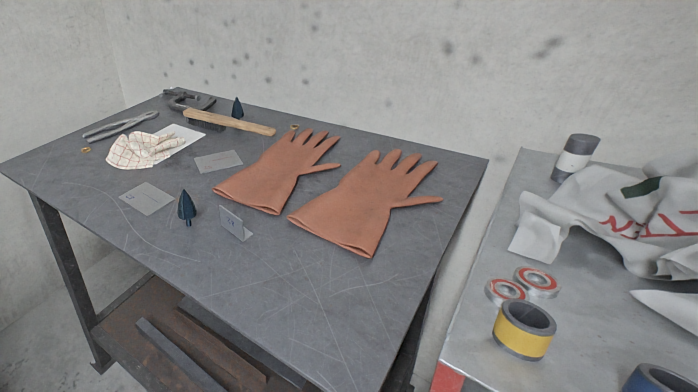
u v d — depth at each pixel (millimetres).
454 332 453
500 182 852
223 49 1183
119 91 1631
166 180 841
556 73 719
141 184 830
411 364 1118
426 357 1206
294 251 631
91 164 927
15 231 1455
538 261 533
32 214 1487
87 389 1303
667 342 451
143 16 1351
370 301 542
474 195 898
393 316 520
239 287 578
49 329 1513
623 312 474
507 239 569
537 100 751
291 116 1070
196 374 1078
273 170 830
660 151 700
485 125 822
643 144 704
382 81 916
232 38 1142
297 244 644
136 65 1500
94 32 1477
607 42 672
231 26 1126
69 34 1406
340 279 577
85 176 882
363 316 523
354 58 934
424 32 818
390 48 873
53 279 1642
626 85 682
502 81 770
